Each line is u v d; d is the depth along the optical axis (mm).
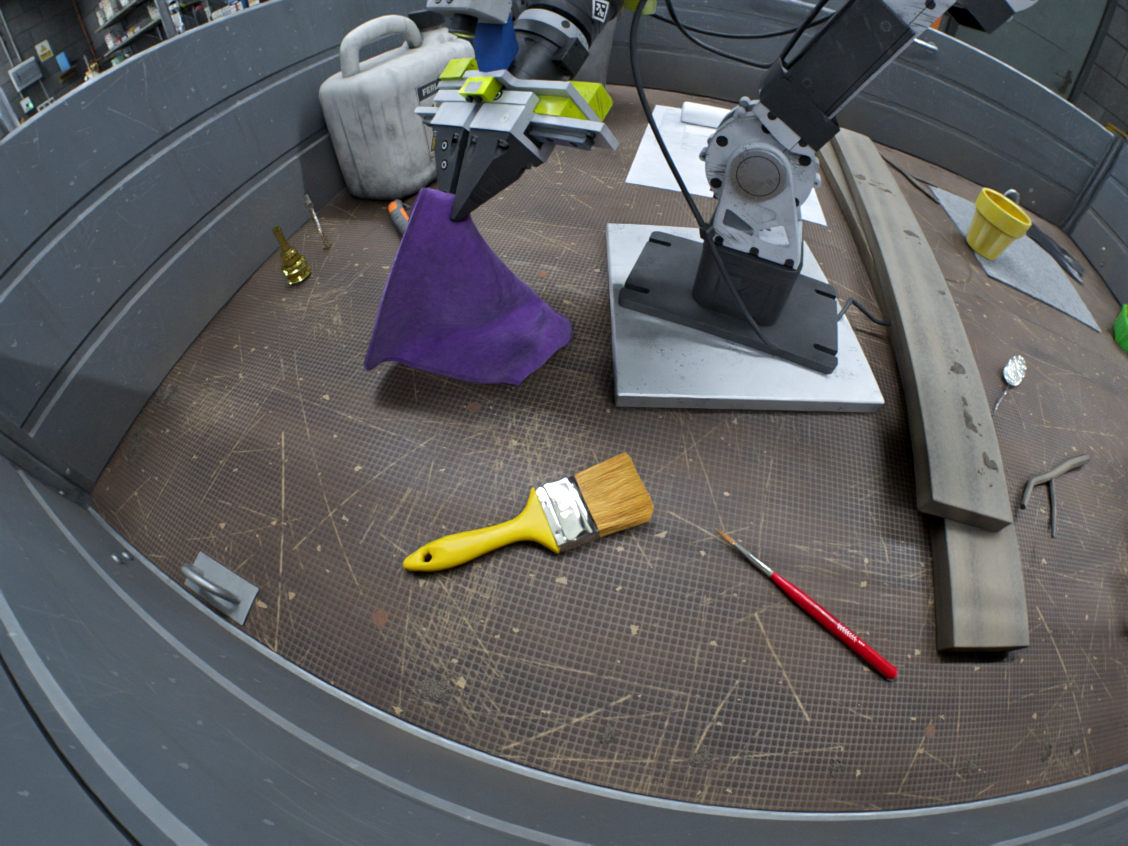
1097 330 438
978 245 512
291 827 68
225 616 252
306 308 438
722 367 356
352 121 456
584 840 124
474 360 382
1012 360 371
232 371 389
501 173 263
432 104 509
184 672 127
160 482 313
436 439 341
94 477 306
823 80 199
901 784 177
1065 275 527
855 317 422
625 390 344
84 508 280
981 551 246
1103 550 242
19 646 56
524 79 240
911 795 171
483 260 327
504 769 205
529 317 406
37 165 174
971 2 115
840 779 189
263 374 385
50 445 251
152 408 363
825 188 603
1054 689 184
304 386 374
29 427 227
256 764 92
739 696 230
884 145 792
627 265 434
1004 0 101
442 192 275
